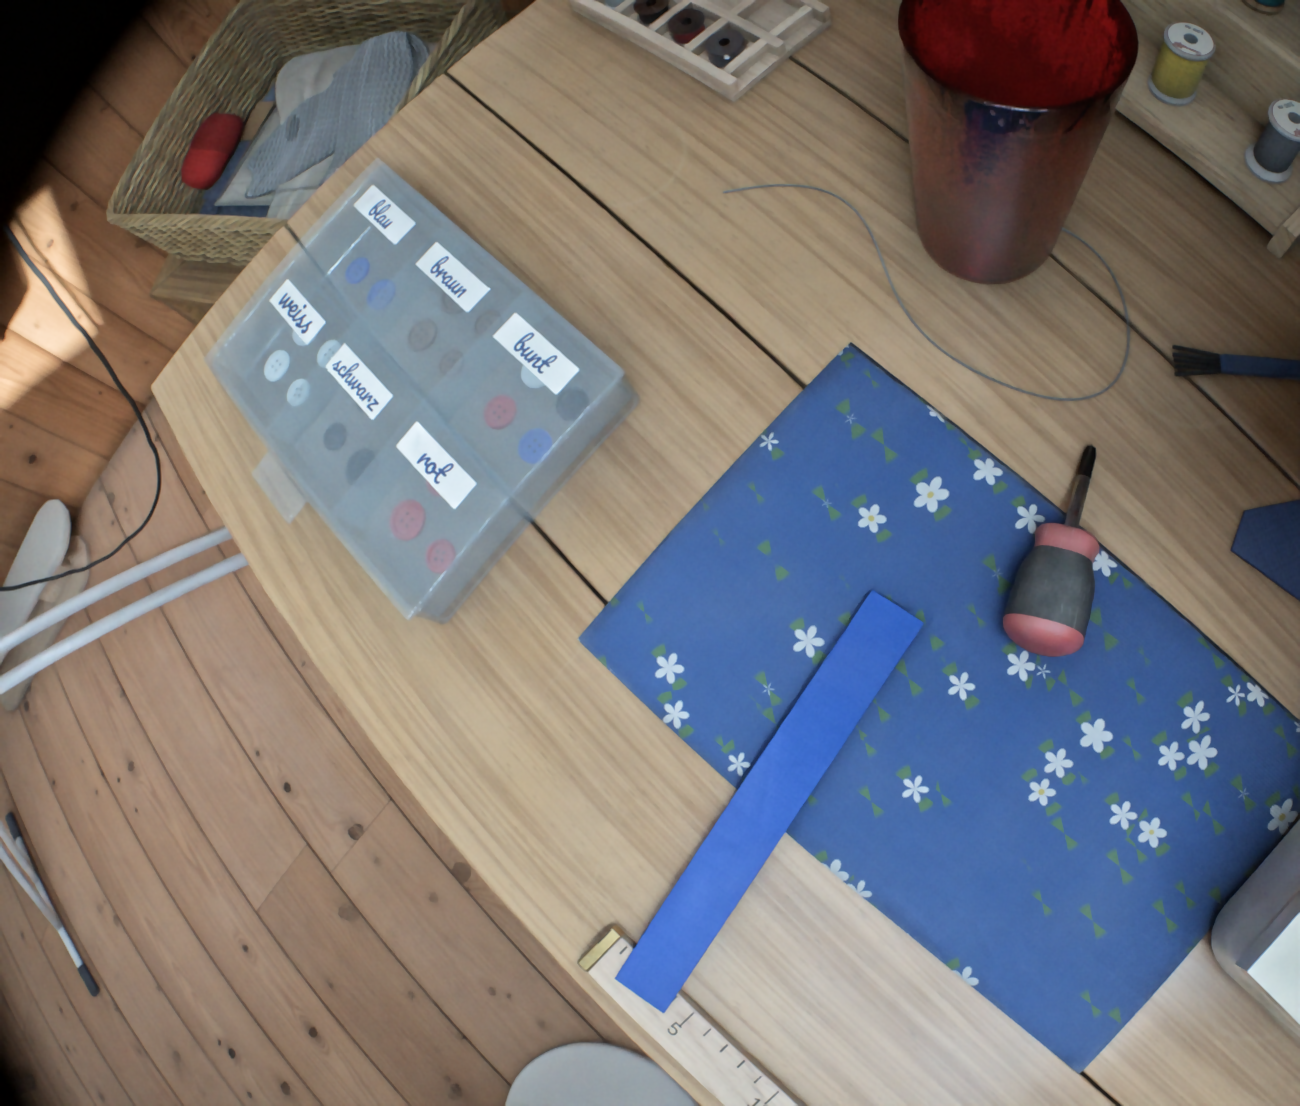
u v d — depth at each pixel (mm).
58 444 1058
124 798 1147
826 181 449
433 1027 1122
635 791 417
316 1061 1112
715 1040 398
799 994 408
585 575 428
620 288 442
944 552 427
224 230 623
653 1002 397
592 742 419
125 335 1065
